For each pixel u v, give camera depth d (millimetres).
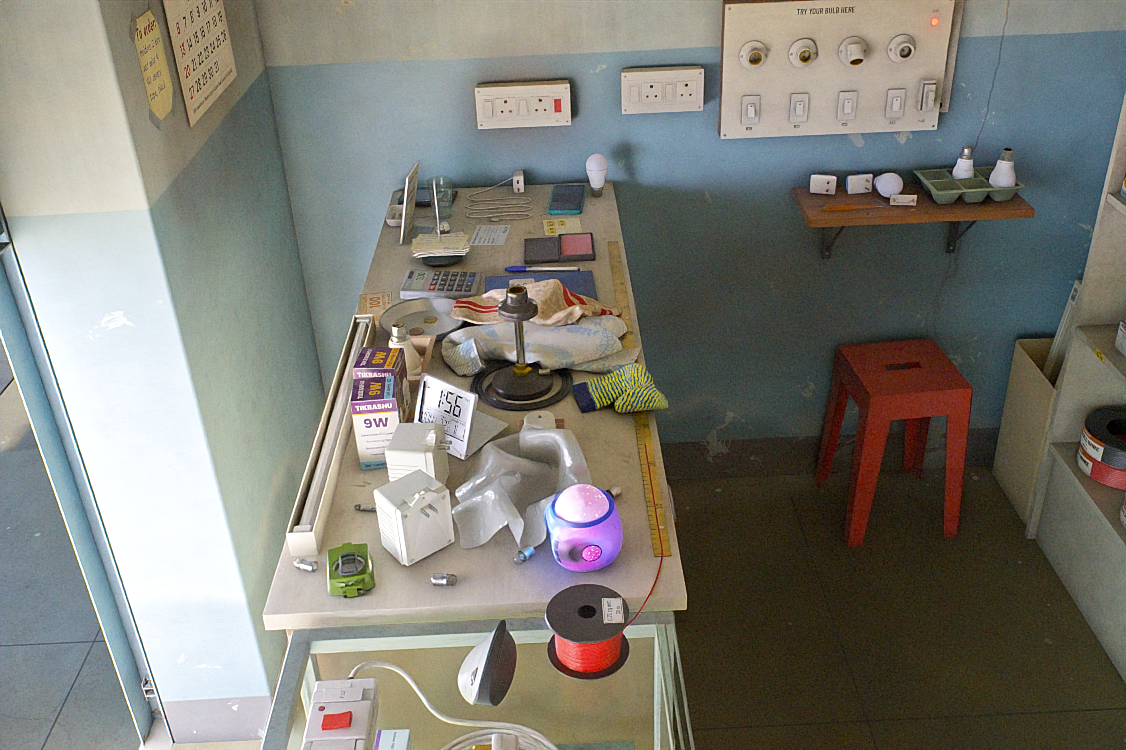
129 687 2221
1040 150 2568
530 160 2540
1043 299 2772
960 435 2629
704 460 2996
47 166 1637
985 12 2400
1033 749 2195
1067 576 2585
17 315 1832
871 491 2681
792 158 2558
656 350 2812
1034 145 2561
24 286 1736
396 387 1549
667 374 2850
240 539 2060
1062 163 2586
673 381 2862
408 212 2268
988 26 2416
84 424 1872
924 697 2322
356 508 1485
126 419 1870
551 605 1225
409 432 1487
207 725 2258
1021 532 2782
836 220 2415
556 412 1686
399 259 2207
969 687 2342
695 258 2682
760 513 2886
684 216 2624
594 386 1716
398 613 1320
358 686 1159
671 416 2918
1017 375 2795
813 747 2218
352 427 1669
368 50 2399
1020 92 2495
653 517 1449
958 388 2568
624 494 1498
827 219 2414
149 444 1898
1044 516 2695
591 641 1175
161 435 1889
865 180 2521
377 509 1389
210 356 1934
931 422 2955
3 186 1650
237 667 2176
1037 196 2627
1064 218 2659
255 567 2150
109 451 1902
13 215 1675
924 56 2400
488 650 1162
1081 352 2479
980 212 2417
